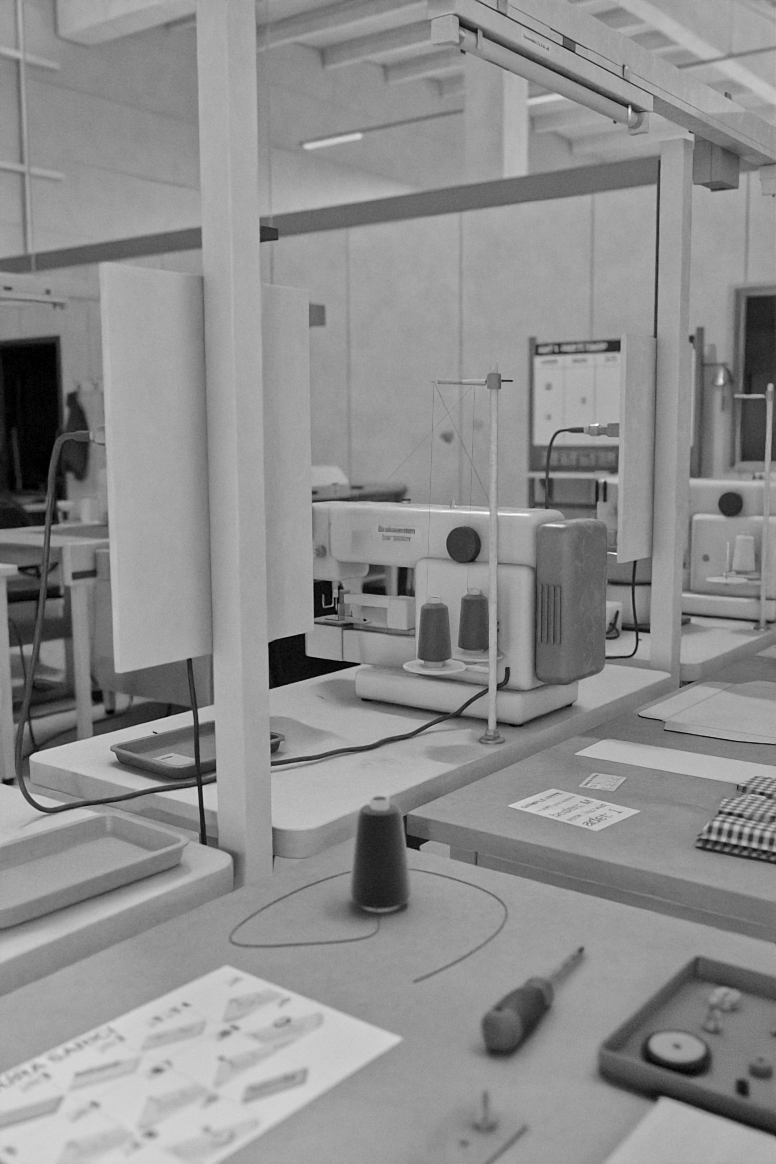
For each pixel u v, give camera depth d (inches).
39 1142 31.73
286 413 59.46
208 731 76.60
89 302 403.70
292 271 346.33
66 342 413.61
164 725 79.80
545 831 56.12
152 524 52.78
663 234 93.27
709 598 122.55
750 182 261.71
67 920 48.11
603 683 91.91
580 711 82.93
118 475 51.00
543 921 45.88
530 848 54.69
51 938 46.41
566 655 77.07
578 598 77.15
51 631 212.00
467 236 308.28
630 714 78.79
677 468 95.02
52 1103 33.58
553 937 44.44
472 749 73.35
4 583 161.14
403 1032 37.51
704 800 60.57
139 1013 38.78
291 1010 38.93
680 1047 35.64
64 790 69.86
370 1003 39.42
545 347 292.54
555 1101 33.58
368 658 88.99
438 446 321.32
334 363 340.44
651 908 53.15
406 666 74.12
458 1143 31.44
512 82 473.05
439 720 78.00
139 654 52.73
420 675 84.30
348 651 90.13
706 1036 36.88
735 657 106.38
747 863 51.79
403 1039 37.08
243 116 52.76
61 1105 33.48
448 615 73.88
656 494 96.10
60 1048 36.59
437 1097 33.83
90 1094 34.04
